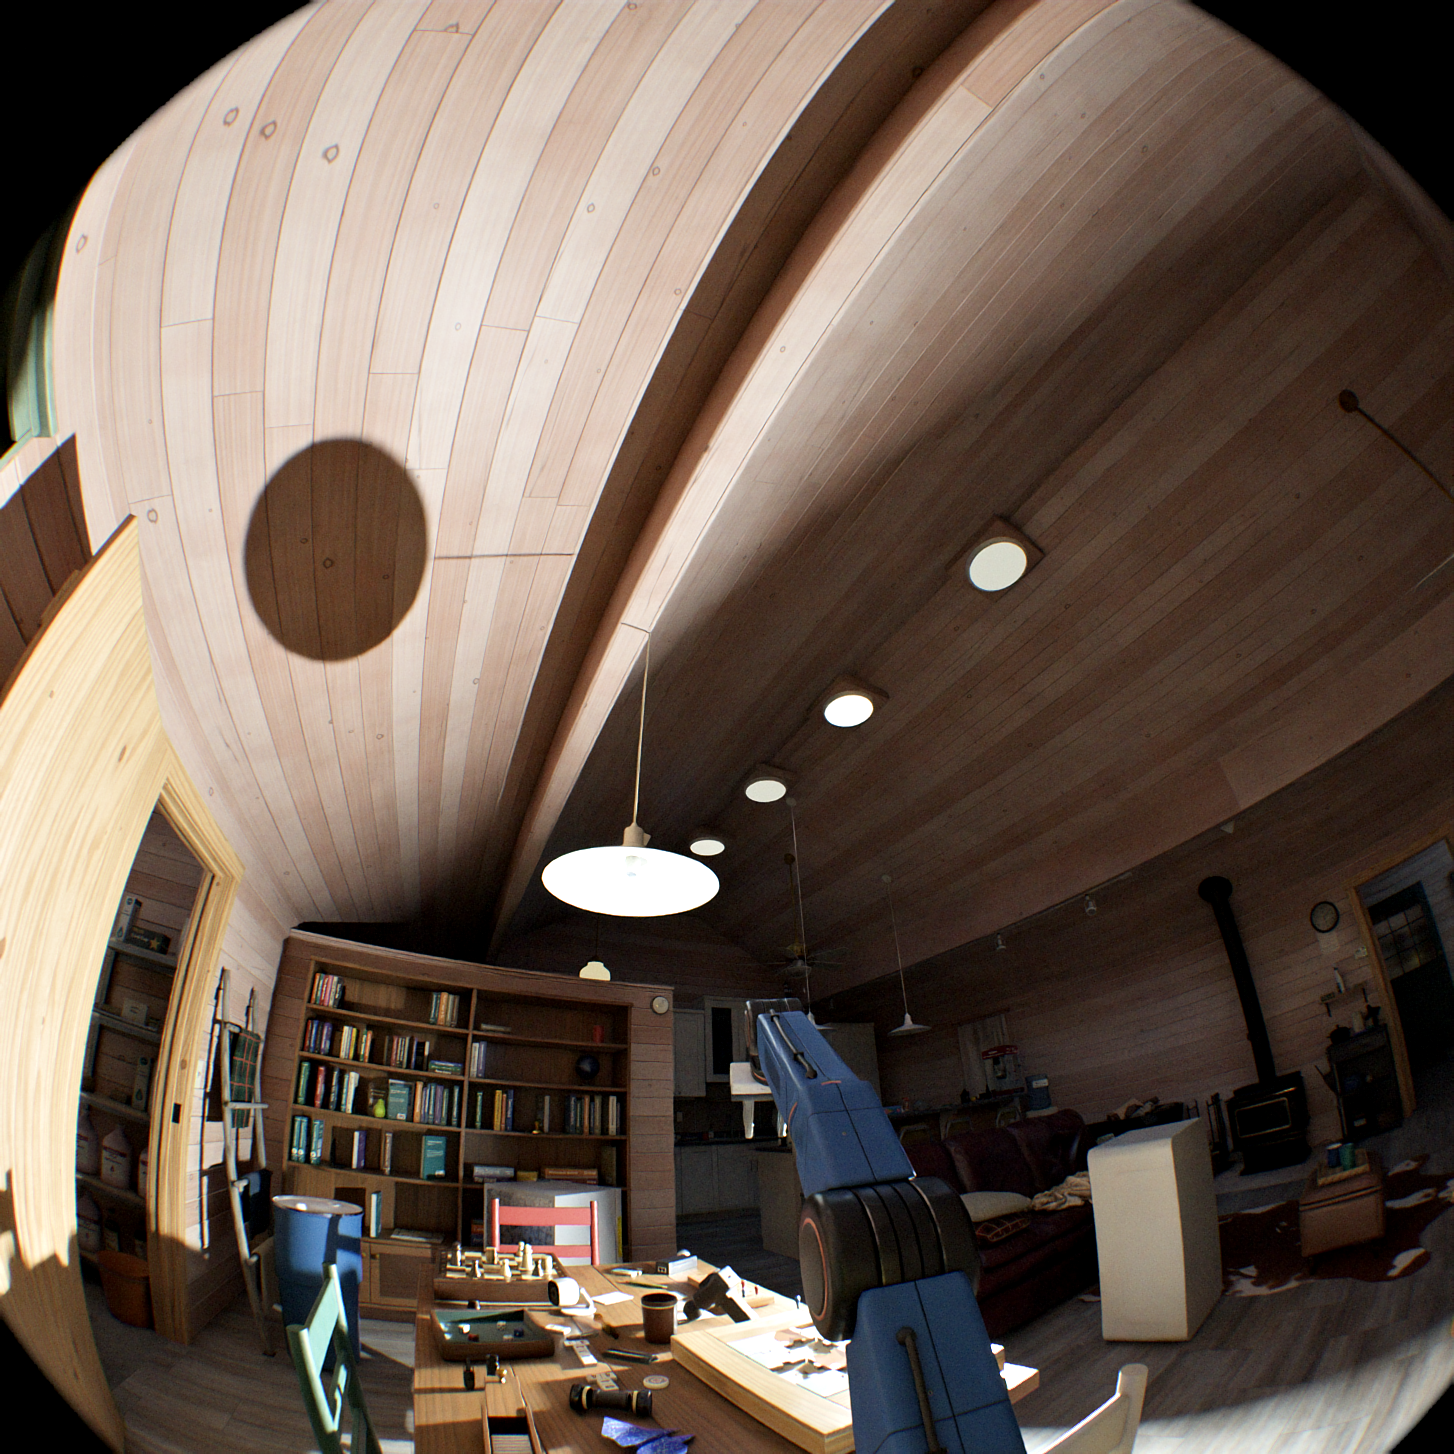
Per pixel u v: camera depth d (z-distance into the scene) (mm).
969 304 1449
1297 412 1857
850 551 2654
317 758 1914
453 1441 386
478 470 1305
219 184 314
